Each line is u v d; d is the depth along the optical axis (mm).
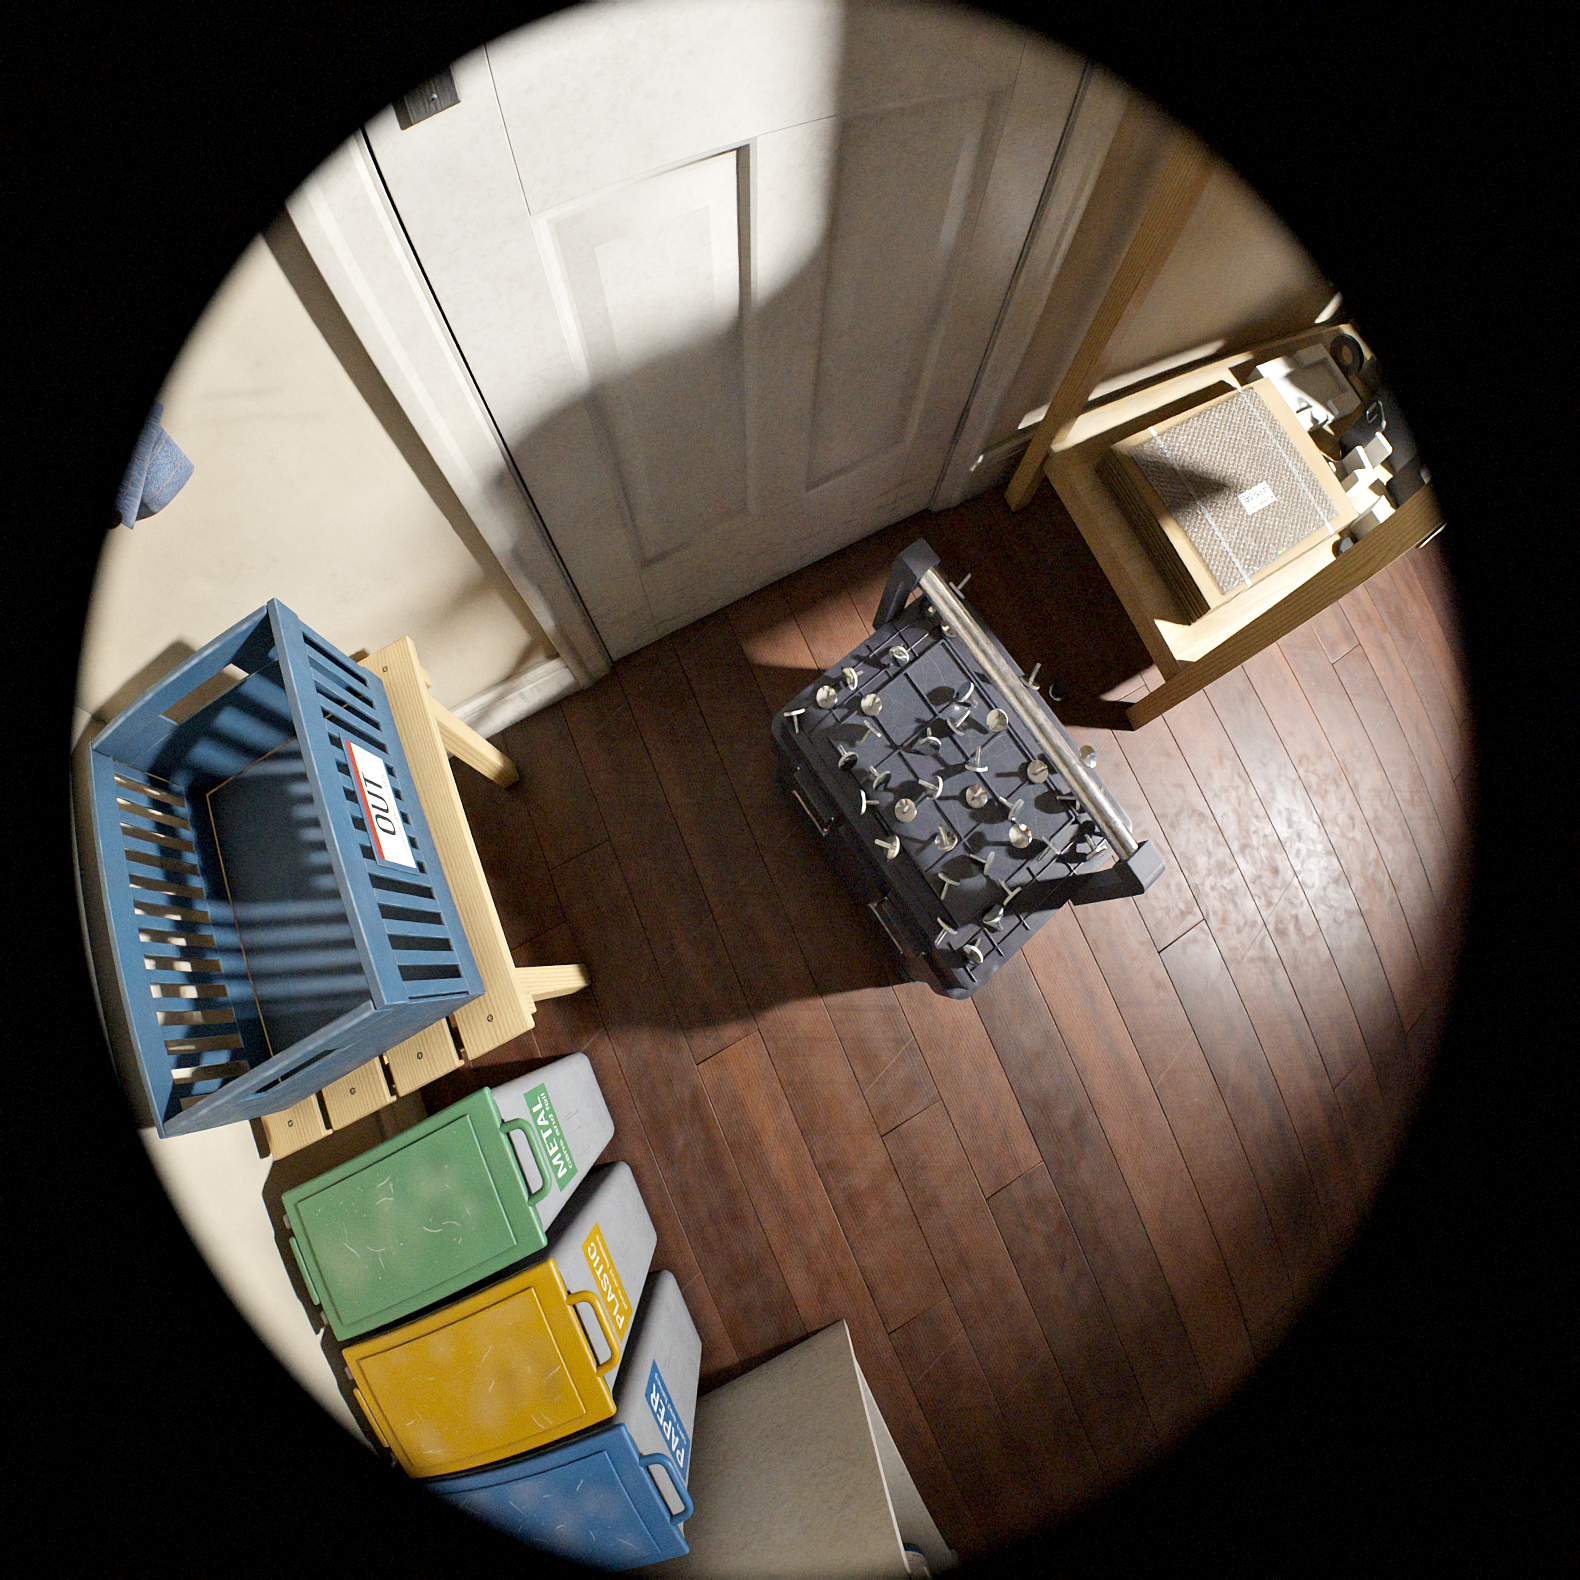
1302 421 1170
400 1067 704
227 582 633
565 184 489
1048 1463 966
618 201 534
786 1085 1106
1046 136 643
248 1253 590
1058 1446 974
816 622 1294
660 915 1162
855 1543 563
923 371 961
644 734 1234
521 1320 627
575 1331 630
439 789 775
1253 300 1165
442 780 778
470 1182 656
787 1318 1023
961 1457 971
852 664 911
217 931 687
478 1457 591
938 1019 1136
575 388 682
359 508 660
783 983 1143
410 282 483
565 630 1055
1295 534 1079
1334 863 1216
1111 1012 1145
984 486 1351
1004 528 1354
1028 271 830
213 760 717
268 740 753
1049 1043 1131
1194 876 1203
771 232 626
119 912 530
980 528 1352
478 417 638
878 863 855
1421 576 1387
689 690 1256
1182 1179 1081
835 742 882
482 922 743
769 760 1230
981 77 547
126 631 586
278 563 656
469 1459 589
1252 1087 1118
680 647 1275
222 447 507
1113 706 1273
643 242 576
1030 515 1363
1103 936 1174
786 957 1152
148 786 652
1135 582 1112
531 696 1177
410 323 512
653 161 507
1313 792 1248
